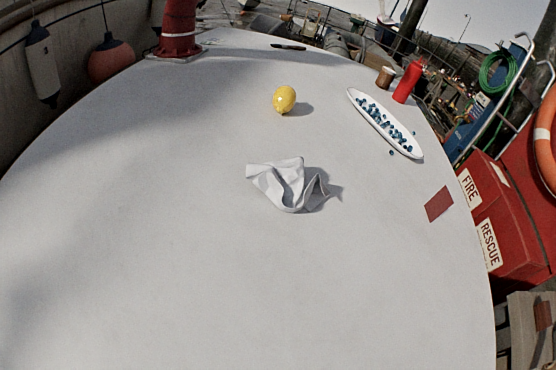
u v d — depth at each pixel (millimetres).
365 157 543
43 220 239
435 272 368
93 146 366
